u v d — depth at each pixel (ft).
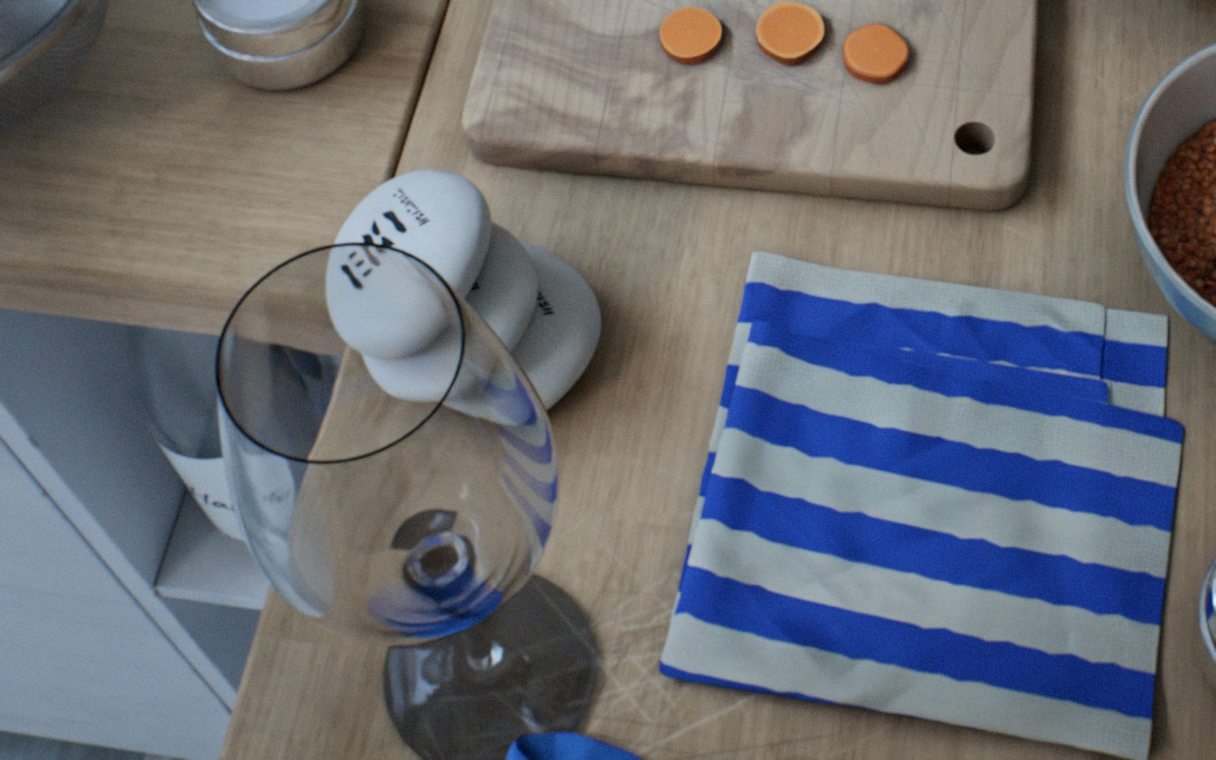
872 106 2.351
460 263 1.978
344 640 1.972
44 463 2.925
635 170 2.322
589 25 2.414
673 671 1.945
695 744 1.921
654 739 1.922
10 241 2.253
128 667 3.825
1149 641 1.997
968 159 2.308
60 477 2.969
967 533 2.058
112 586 3.396
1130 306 2.257
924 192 2.305
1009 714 1.918
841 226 2.312
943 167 2.299
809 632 1.974
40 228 2.266
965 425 2.138
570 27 2.410
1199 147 2.268
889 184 2.297
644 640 1.986
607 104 2.339
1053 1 2.540
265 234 2.274
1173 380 2.198
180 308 2.268
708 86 2.361
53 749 4.732
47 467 2.937
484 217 2.020
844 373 2.173
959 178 2.290
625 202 2.322
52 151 2.336
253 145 2.353
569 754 1.895
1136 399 2.177
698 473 2.106
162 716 4.116
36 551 3.289
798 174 2.297
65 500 3.050
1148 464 2.122
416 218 2.019
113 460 3.166
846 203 2.332
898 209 2.330
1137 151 2.145
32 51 2.155
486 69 2.365
